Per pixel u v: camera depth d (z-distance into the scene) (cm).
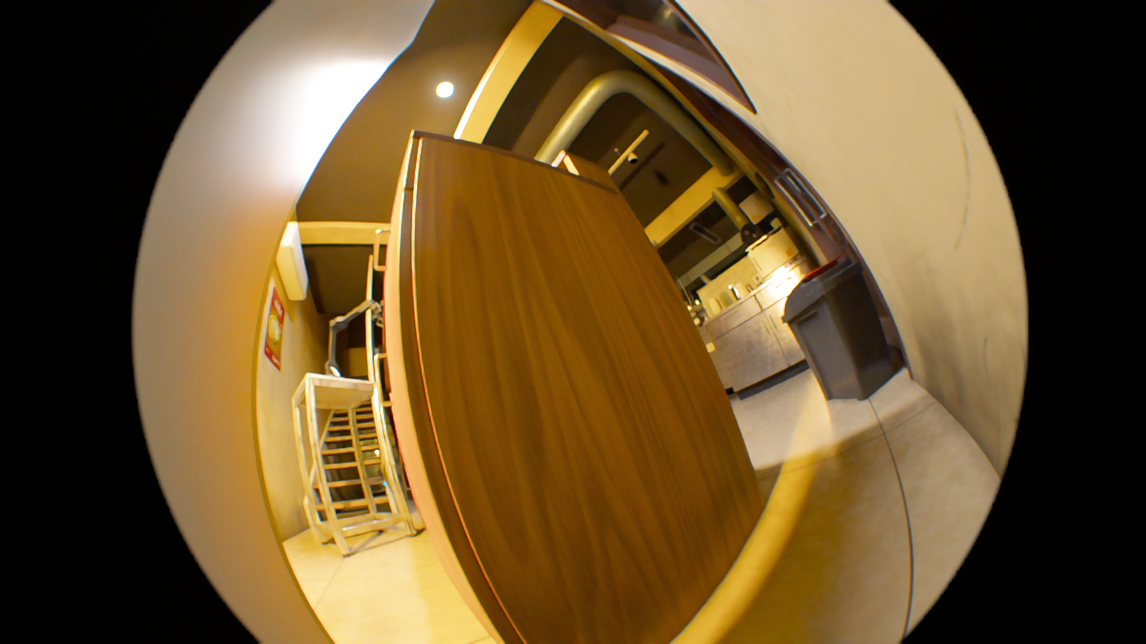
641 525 27.6
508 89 145.5
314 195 154.6
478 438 23.1
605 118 217.8
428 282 27.3
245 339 8.6
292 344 173.8
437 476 19.4
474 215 36.2
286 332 158.2
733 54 32.7
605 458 29.9
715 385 53.4
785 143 56.4
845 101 15.5
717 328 245.5
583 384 33.5
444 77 131.6
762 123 60.6
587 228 52.5
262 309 11.8
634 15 96.6
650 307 51.7
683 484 34.8
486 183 41.4
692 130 222.3
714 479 39.3
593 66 161.8
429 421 21.4
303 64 5.3
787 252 200.6
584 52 147.2
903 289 31.5
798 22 9.3
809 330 87.6
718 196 309.7
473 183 39.5
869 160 20.5
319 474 74.7
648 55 97.5
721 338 242.6
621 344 41.3
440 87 136.3
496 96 147.7
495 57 125.7
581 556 22.0
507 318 31.6
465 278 30.6
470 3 81.2
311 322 249.9
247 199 6.6
